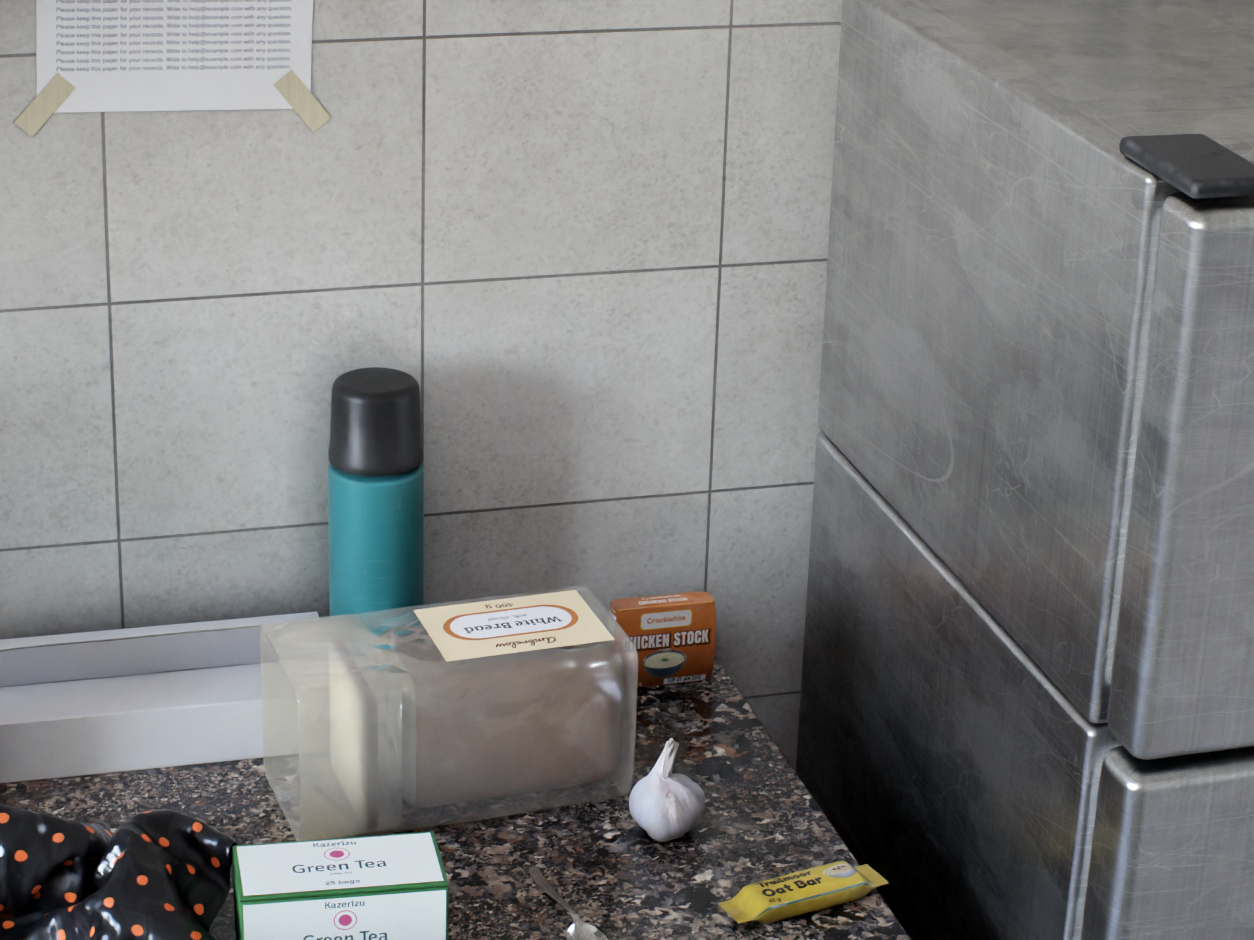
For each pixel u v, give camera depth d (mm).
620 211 2160
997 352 1828
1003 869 1881
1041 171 1736
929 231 1930
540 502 2236
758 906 1858
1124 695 1673
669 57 2124
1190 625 1638
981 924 1928
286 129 2058
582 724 1989
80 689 2052
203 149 2045
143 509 2139
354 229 2103
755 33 2136
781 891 1869
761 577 2321
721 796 2034
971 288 1863
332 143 2072
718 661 2248
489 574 2247
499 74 2090
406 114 2080
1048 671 1784
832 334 2144
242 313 2102
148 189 2044
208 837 1821
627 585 2287
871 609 2104
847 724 2177
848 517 2140
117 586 2157
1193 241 1545
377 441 2070
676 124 2146
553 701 1973
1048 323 1744
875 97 2013
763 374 2250
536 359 2187
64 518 2123
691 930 1857
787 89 2162
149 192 2045
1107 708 1723
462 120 2095
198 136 2040
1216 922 1733
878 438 2062
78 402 2091
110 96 2009
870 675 2117
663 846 1962
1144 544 1631
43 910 1823
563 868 1929
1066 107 1729
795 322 2241
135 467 2124
